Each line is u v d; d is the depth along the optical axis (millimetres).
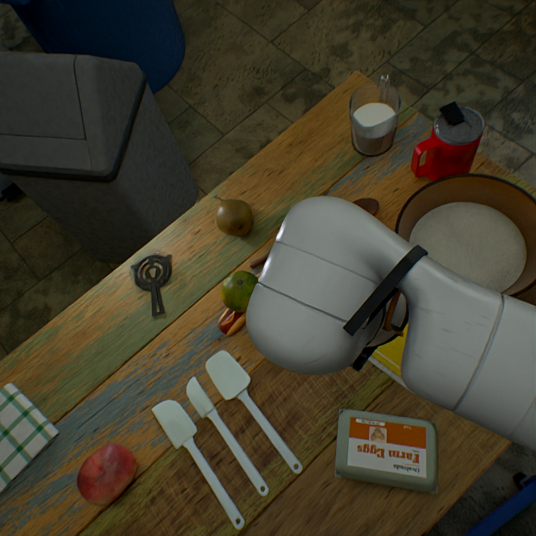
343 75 2262
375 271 293
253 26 2471
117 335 1075
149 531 912
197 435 965
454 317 269
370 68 2253
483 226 975
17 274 2107
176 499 926
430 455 826
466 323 267
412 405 927
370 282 294
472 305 272
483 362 261
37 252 2136
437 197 994
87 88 1335
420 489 833
